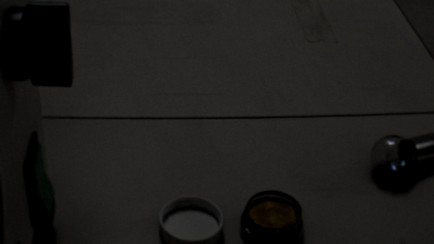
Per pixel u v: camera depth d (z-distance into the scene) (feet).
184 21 1.588
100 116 1.244
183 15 1.613
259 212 1.010
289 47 1.522
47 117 1.228
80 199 1.045
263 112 1.299
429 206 1.091
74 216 1.010
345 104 1.342
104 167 1.120
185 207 1.044
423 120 1.311
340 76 1.432
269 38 1.550
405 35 1.614
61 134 1.185
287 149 1.205
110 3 1.637
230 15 1.632
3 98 0.650
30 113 0.788
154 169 1.128
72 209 1.023
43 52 0.672
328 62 1.478
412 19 8.150
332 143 1.229
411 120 1.308
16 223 0.699
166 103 1.298
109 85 1.334
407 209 1.082
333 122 1.286
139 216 1.027
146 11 1.616
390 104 1.353
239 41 1.528
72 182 1.078
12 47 0.638
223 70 1.418
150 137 1.203
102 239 0.975
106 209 1.032
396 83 1.424
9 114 0.676
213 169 1.142
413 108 1.345
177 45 1.491
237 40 1.531
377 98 1.369
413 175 1.161
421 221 1.058
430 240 1.019
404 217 1.065
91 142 1.174
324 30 1.604
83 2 1.631
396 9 1.734
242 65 1.441
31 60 0.671
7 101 0.667
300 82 1.400
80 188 1.068
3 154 0.648
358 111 1.324
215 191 1.094
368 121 1.297
